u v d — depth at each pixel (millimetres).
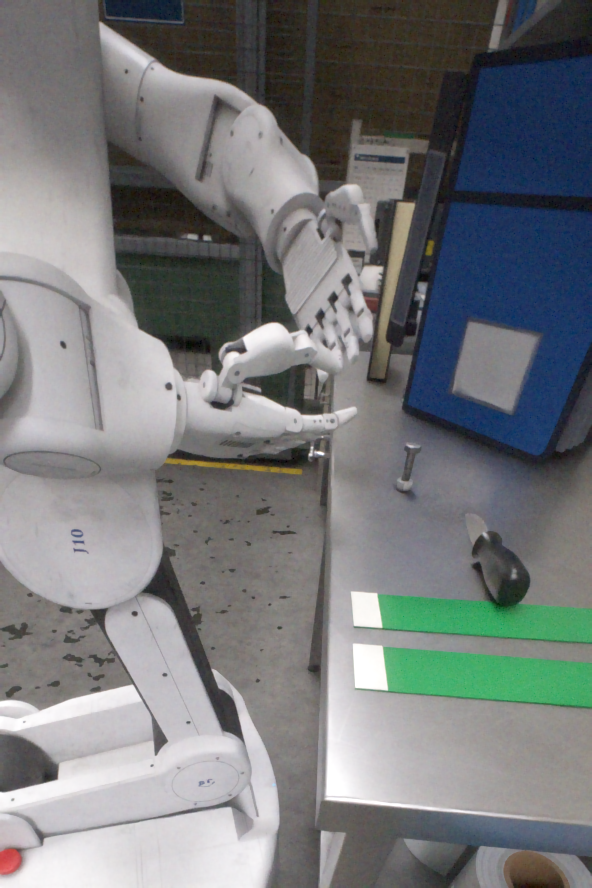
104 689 1531
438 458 615
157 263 2296
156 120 541
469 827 269
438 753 285
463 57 1807
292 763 1370
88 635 1708
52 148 301
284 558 2134
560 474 598
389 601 388
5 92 283
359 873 382
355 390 811
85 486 409
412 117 1921
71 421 287
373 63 1833
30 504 410
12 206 303
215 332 2460
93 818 775
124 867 738
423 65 1828
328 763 276
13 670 1569
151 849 760
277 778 1332
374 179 1775
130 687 1000
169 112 536
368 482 551
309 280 530
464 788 269
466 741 292
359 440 645
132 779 725
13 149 297
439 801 262
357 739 289
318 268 520
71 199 312
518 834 271
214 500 2493
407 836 282
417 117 1920
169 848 762
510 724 304
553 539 479
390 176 1766
